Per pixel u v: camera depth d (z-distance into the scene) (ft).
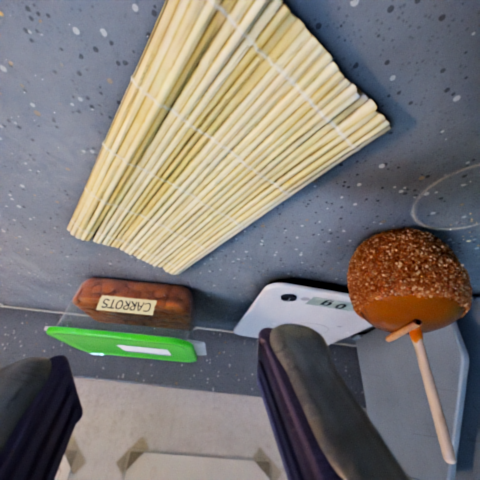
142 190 0.637
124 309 1.042
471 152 0.511
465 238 0.726
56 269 1.124
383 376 1.219
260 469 1.365
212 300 1.267
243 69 0.394
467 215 0.652
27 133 0.563
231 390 1.485
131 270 1.071
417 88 0.426
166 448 1.382
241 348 1.613
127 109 0.472
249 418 1.487
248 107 0.445
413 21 0.358
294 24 0.345
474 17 0.349
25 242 0.954
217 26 0.350
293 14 0.338
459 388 0.838
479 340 0.931
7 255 1.053
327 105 0.425
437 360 0.930
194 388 1.474
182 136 0.501
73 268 1.101
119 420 1.428
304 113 0.439
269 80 0.404
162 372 1.502
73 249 0.967
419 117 0.464
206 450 1.392
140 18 0.381
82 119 0.524
